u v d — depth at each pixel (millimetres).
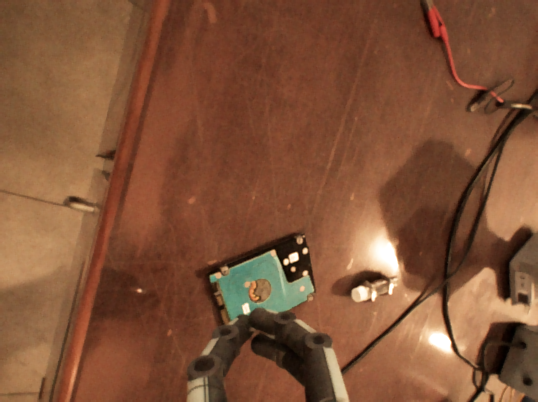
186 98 215
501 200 500
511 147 474
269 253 278
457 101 376
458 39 349
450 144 390
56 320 966
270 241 282
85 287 217
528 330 645
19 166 829
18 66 781
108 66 877
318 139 282
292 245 289
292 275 298
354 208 329
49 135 846
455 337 536
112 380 237
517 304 610
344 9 263
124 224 215
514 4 388
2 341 906
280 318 213
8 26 754
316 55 260
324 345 185
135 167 209
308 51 256
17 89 790
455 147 397
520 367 648
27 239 877
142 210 218
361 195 329
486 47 380
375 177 334
